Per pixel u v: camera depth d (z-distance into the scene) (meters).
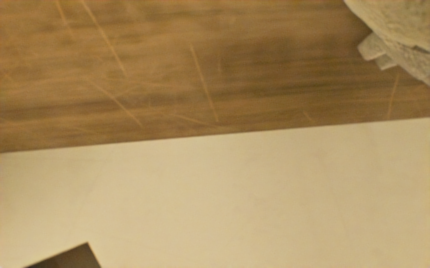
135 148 0.254
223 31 0.177
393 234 0.230
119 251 0.228
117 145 0.255
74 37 0.172
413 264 0.222
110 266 0.225
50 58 0.181
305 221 0.234
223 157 0.251
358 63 0.203
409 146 0.252
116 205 0.240
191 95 0.215
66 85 0.199
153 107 0.221
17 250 0.229
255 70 0.202
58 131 0.233
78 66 0.188
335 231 0.231
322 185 0.243
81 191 0.243
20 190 0.244
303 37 0.184
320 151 0.252
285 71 0.204
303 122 0.247
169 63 0.192
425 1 0.132
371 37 0.174
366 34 0.185
